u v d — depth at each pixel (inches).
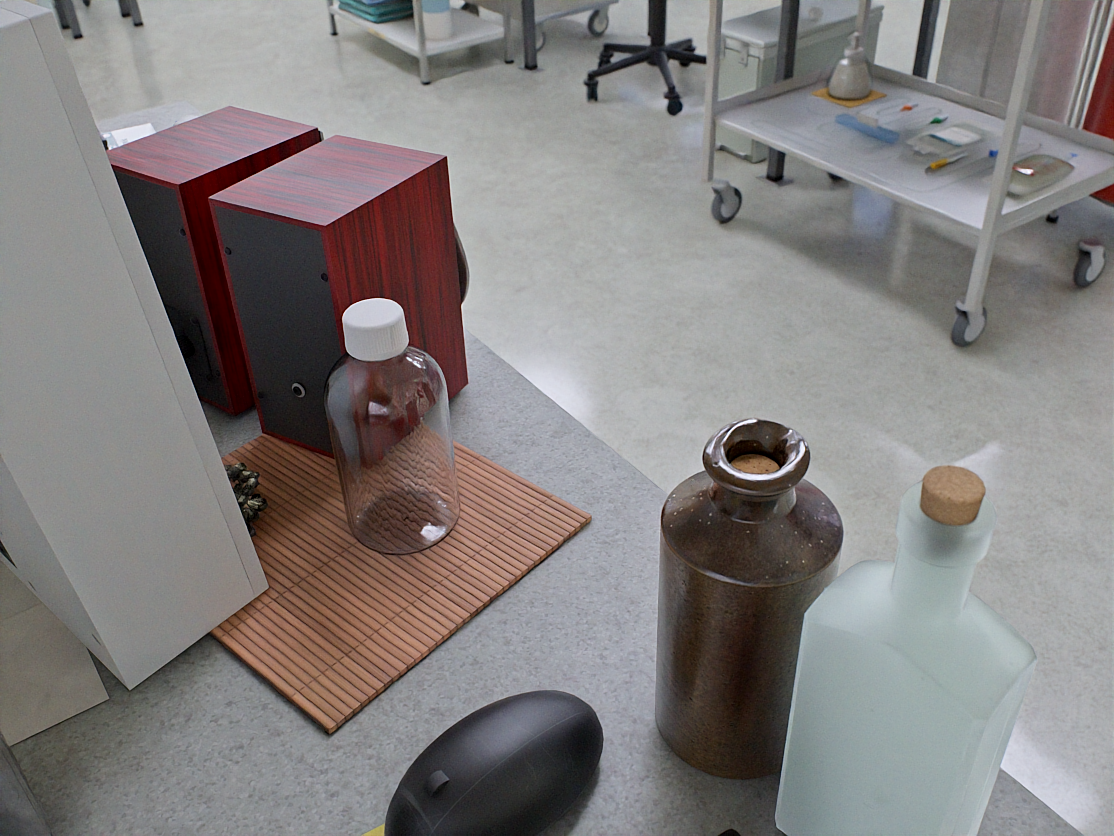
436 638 20.49
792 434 15.70
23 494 16.74
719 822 17.27
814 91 109.80
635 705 19.21
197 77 158.15
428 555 22.35
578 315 98.80
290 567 22.22
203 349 25.77
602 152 129.40
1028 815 17.15
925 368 89.61
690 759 18.02
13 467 16.44
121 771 18.51
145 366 17.50
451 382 26.68
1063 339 92.33
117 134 42.94
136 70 161.94
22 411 16.20
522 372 91.54
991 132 99.63
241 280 23.30
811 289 100.94
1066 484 77.06
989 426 82.89
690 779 17.93
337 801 17.86
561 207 117.49
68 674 20.28
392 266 23.30
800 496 15.96
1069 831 16.90
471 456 24.99
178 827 17.59
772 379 89.21
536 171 125.61
